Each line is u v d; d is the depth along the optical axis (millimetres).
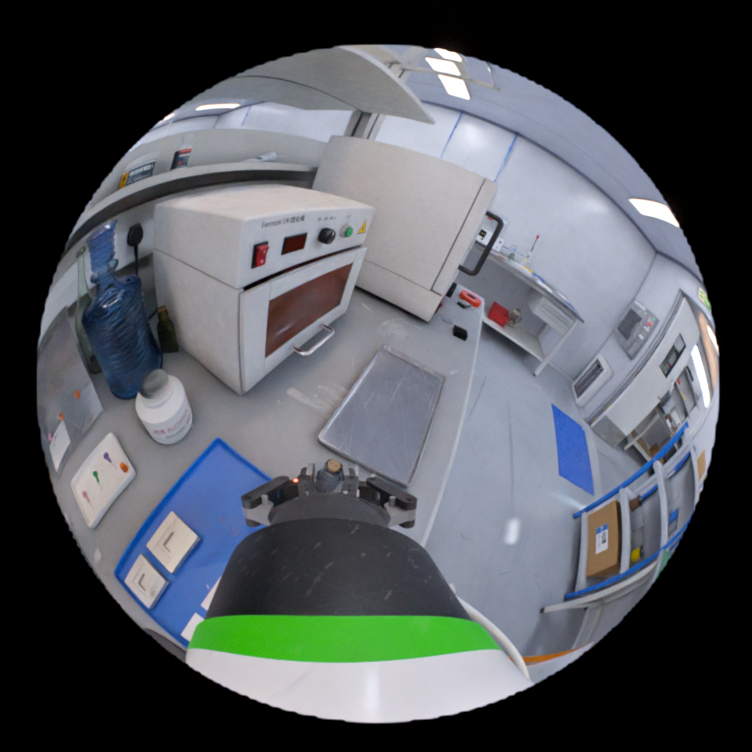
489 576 925
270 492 179
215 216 170
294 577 52
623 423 1964
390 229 500
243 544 75
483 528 1121
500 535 1109
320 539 72
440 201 422
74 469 119
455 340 612
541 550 1075
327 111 1849
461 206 412
